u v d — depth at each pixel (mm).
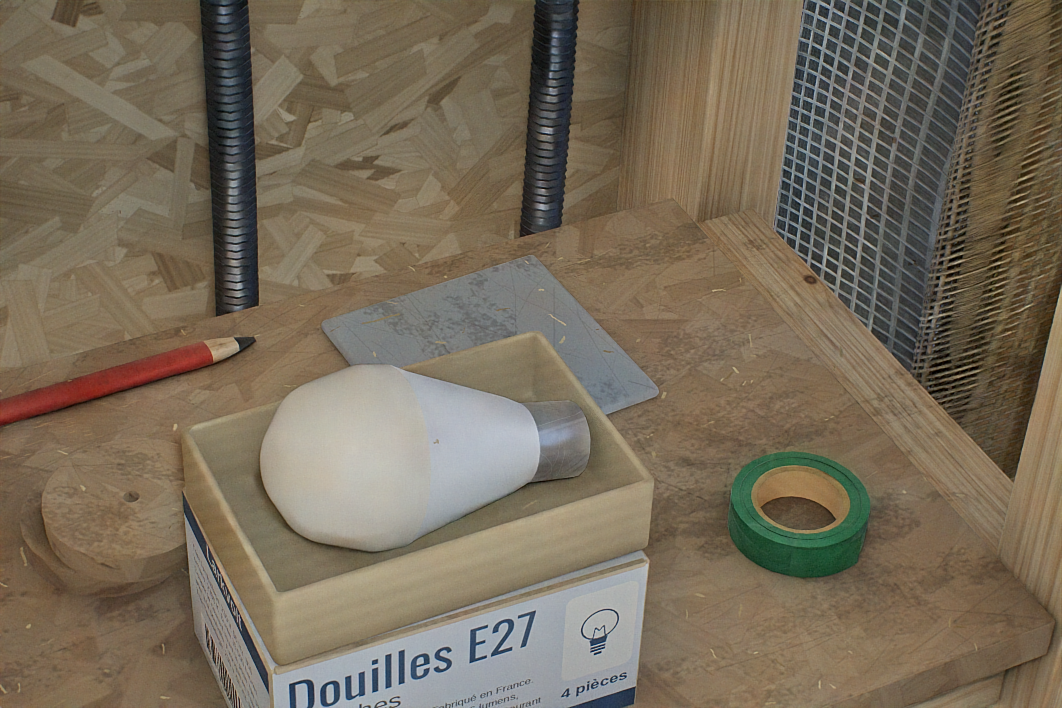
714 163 1010
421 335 899
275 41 954
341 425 664
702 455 856
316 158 1002
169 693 751
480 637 699
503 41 1010
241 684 714
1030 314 1087
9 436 849
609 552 707
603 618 719
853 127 1125
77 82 921
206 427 709
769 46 981
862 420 876
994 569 813
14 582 789
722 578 804
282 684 673
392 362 885
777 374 896
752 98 996
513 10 1002
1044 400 767
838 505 824
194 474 703
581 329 906
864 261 1176
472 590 687
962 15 1087
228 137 904
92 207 962
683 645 778
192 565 745
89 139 941
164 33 926
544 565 696
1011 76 1082
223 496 683
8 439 848
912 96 1110
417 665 694
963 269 1059
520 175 1064
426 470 670
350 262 1049
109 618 777
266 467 678
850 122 1122
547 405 721
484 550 678
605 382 880
